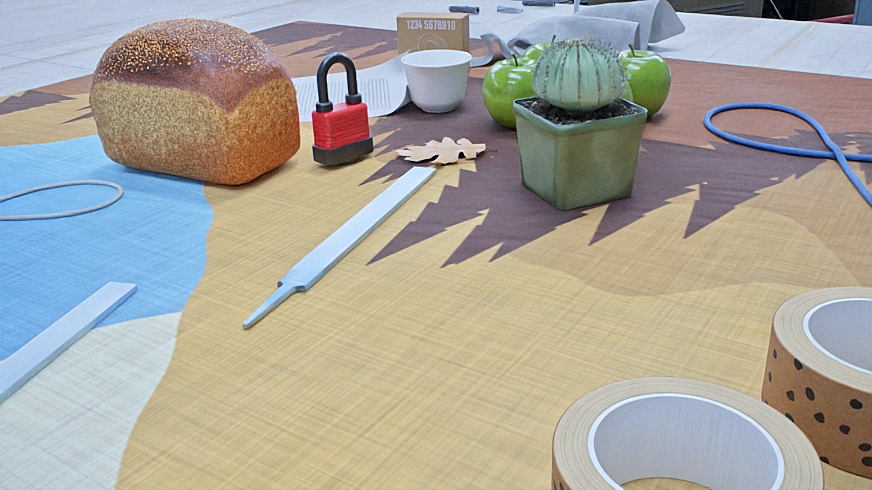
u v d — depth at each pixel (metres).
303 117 0.993
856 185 0.737
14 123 1.012
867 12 3.315
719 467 0.395
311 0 1.794
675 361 0.504
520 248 0.653
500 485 0.411
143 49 0.765
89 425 0.466
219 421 0.465
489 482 0.414
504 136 0.905
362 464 0.429
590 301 0.574
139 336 0.551
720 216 0.695
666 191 0.749
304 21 1.563
